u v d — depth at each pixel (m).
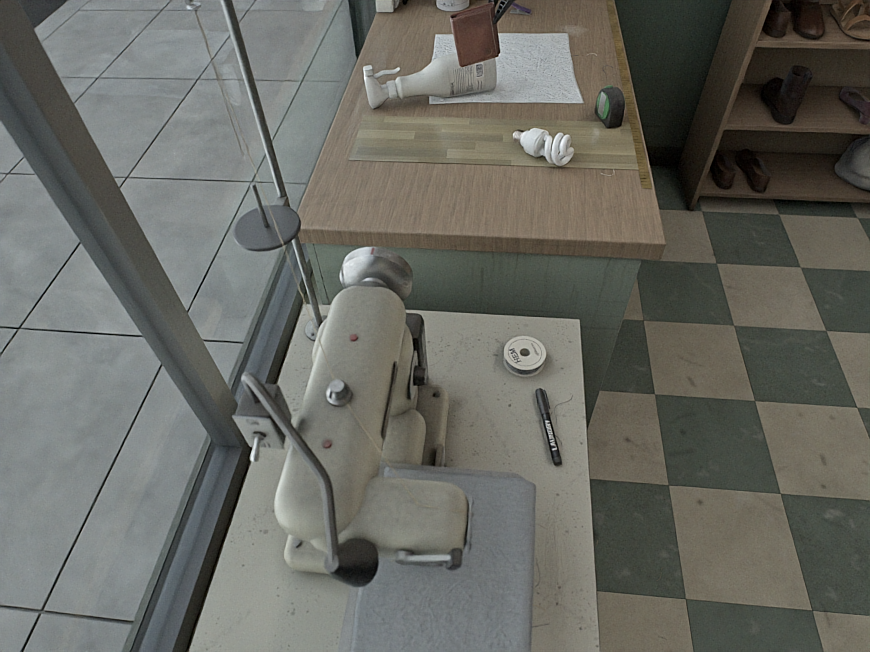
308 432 0.620
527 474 0.892
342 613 0.775
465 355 1.039
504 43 1.491
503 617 0.656
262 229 0.794
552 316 1.190
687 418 1.800
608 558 1.542
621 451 1.738
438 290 1.166
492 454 0.915
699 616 1.445
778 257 2.228
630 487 1.665
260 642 0.756
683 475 1.682
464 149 1.197
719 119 2.121
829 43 1.858
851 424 1.766
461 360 1.033
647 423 1.794
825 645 1.393
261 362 1.163
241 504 0.876
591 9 1.604
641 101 2.399
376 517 0.576
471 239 1.041
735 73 1.994
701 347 1.970
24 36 0.518
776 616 1.438
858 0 1.876
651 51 2.242
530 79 1.370
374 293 0.744
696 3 2.095
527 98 1.316
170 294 0.782
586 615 0.763
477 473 0.769
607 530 1.590
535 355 1.006
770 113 2.143
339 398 0.631
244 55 0.691
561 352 1.036
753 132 2.436
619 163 1.149
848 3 2.029
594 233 1.025
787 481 1.659
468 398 0.982
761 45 1.886
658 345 1.982
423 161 1.175
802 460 1.698
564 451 0.914
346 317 0.719
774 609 1.448
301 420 0.639
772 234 2.310
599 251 1.031
